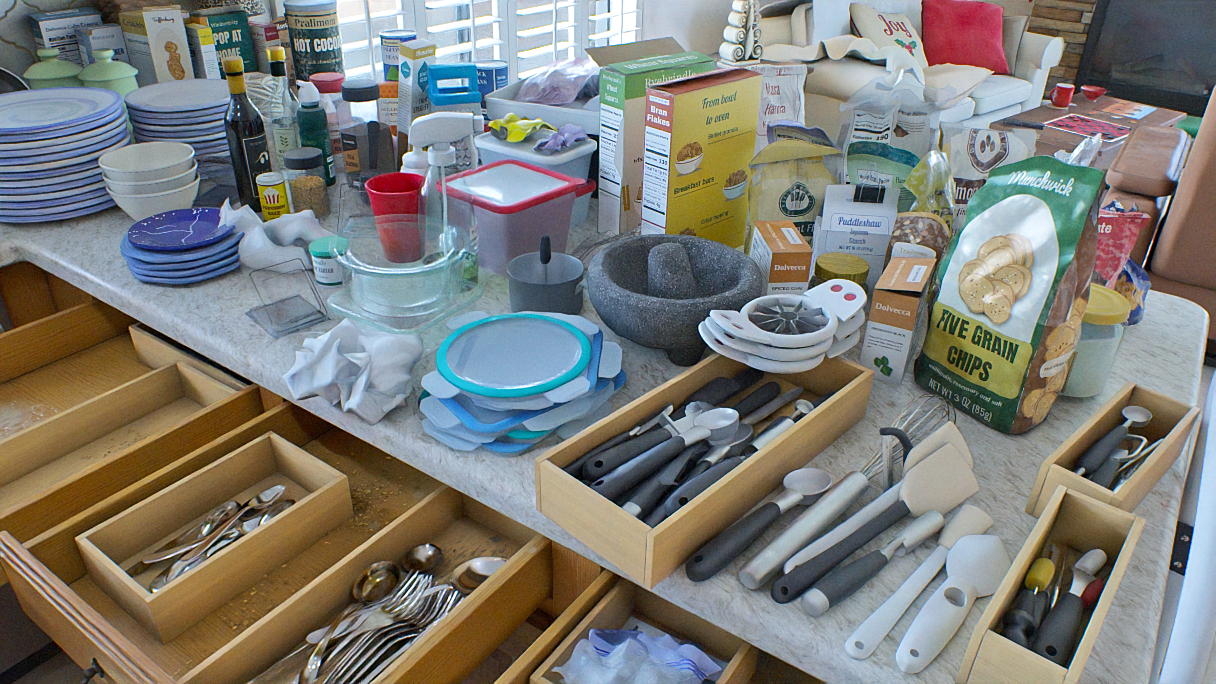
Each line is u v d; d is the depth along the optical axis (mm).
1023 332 911
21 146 1346
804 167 1257
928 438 892
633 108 1312
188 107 1540
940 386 1022
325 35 1963
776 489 884
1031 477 909
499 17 3006
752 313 1020
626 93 1291
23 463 1096
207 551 968
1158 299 1285
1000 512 859
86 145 1407
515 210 1218
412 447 944
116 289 1246
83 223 1449
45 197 1394
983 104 4342
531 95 1609
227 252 1267
